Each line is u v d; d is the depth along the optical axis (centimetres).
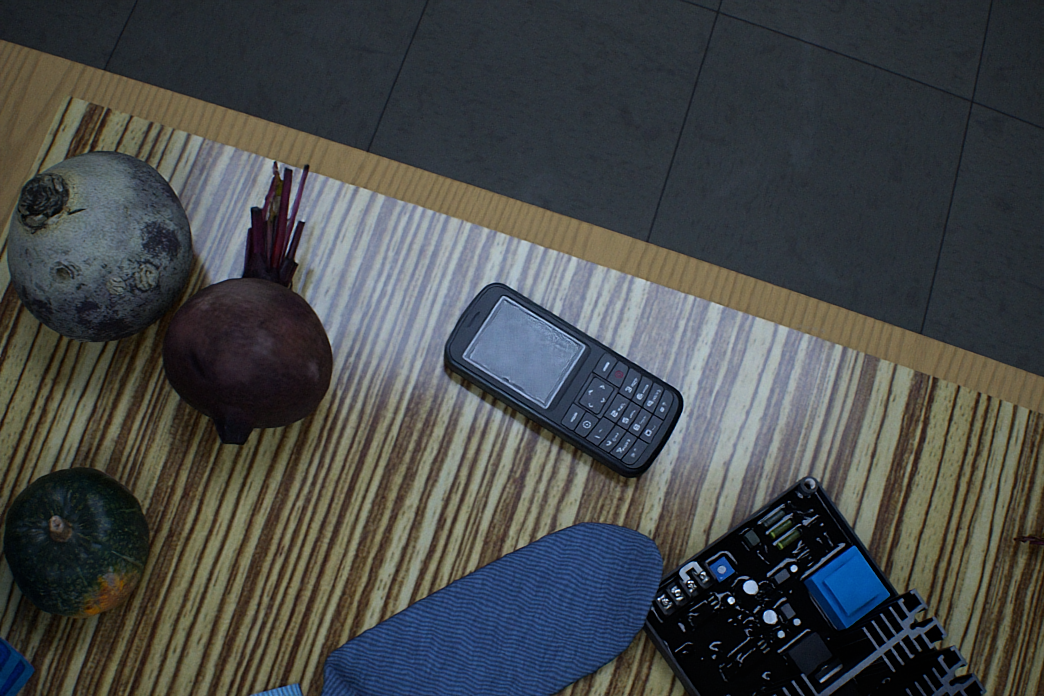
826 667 72.4
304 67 161.7
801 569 76.0
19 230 70.3
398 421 77.5
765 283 81.3
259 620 74.2
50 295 71.0
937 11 169.6
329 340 78.5
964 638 76.3
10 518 70.5
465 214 81.1
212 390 70.4
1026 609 77.0
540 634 74.5
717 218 160.1
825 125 164.2
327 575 75.1
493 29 164.6
